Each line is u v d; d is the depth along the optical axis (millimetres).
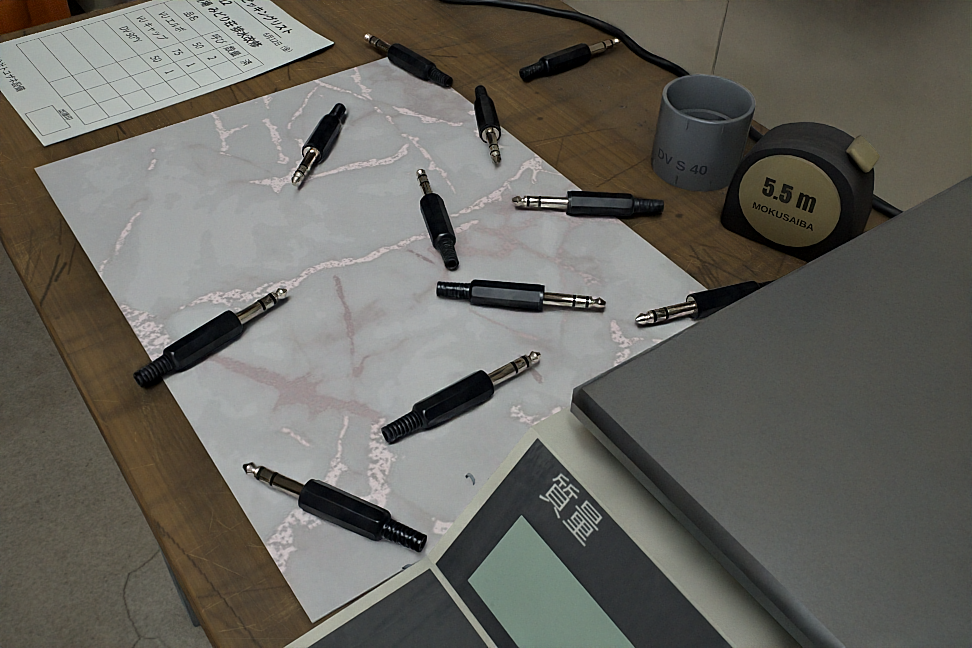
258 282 499
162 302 487
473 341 471
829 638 239
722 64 637
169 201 547
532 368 458
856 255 346
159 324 475
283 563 380
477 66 667
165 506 400
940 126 521
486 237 529
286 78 651
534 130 610
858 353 310
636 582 286
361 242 524
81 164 572
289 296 492
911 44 516
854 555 255
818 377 302
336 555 383
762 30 597
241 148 587
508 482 320
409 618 316
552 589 300
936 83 513
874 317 322
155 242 521
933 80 513
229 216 539
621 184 570
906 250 348
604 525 296
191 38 687
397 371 455
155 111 618
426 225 527
